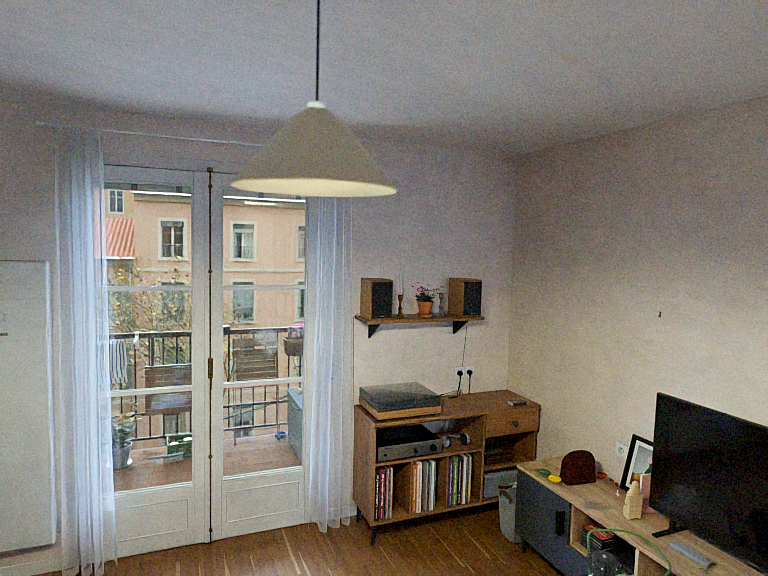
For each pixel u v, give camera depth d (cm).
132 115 276.6
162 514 299.0
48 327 262.0
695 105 232.6
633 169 277.9
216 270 298.7
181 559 293.4
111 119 273.0
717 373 235.3
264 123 292.5
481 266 368.5
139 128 278.4
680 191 252.1
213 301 298.3
